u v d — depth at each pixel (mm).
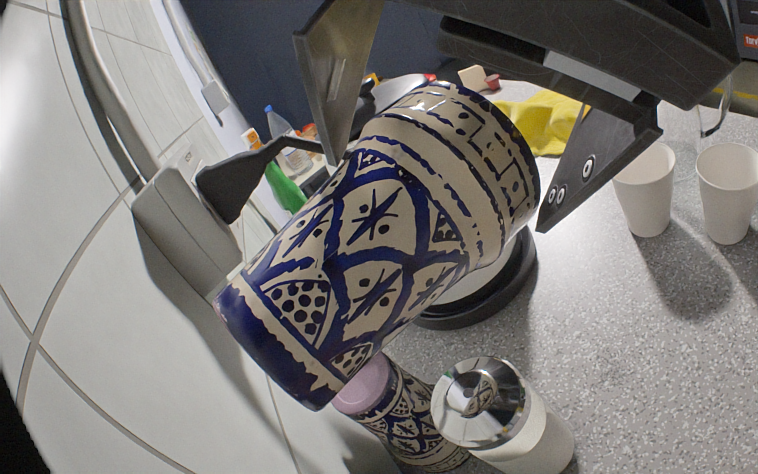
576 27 64
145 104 240
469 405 163
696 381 236
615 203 429
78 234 75
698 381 236
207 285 185
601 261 372
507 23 67
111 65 168
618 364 279
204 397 112
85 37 102
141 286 116
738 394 210
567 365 297
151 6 399
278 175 608
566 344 314
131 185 153
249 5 3022
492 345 341
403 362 357
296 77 3658
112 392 53
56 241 56
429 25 4488
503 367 180
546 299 361
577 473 216
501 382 170
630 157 92
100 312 71
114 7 191
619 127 97
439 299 357
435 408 171
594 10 59
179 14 855
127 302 96
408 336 383
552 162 540
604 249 383
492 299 358
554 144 562
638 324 300
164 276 147
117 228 115
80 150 96
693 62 62
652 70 68
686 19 59
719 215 299
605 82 79
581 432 243
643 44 63
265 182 1018
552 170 525
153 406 72
